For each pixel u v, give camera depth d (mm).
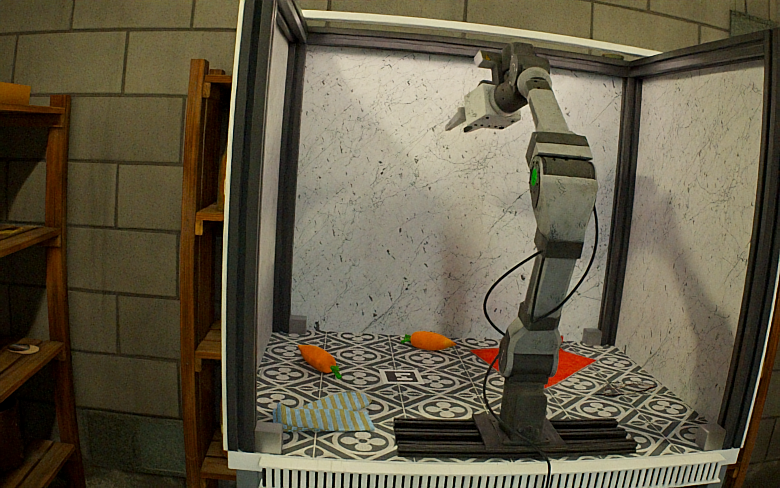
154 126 1825
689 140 1258
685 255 1259
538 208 855
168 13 1776
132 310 1900
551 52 1464
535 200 860
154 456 1974
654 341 1369
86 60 1768
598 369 1399
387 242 1541
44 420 1921
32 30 1730
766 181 921
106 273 1875
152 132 1827
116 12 1755
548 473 885
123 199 1846
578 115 1531
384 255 1545
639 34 1932
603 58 1475
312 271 1537
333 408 1085
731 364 988
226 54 1816
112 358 1915
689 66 1194
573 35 1911
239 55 822
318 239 1526
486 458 951
